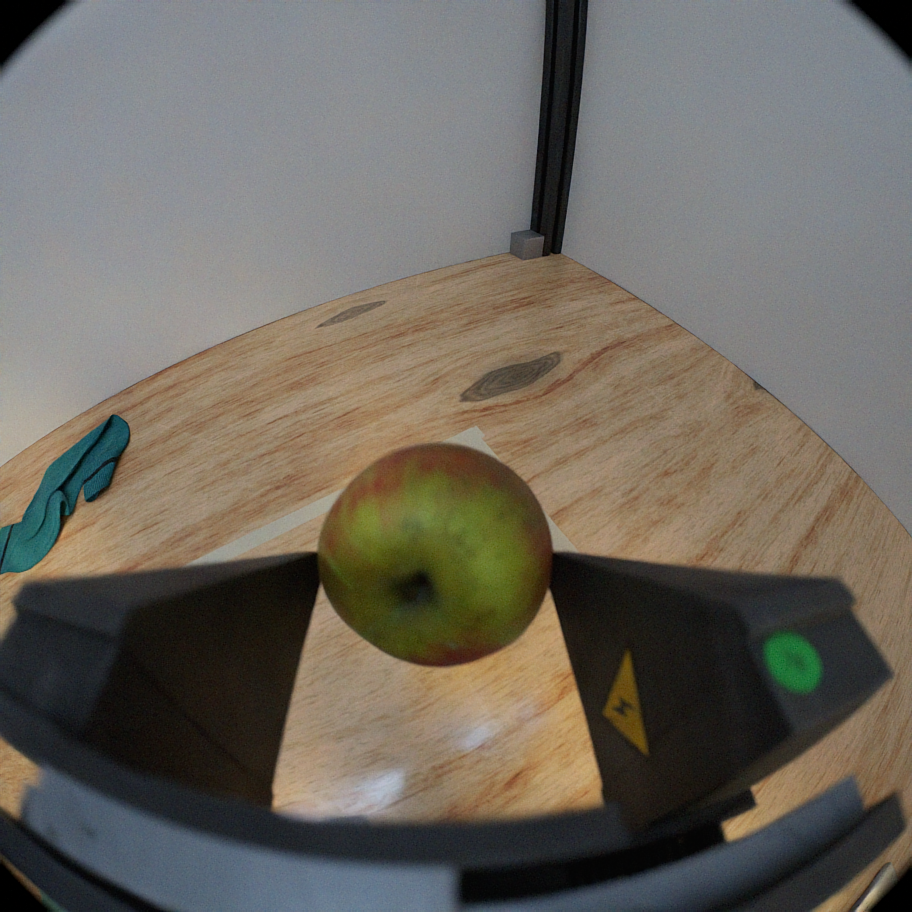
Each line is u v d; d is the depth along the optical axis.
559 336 0.445
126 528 0.285
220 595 0.063
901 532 0.269
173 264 0.350
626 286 0.522
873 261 0.221
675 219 0.401
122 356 0.378
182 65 0.204
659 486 0.314
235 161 0.313
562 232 0.569
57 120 0.157
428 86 0.349
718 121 0.281
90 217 0.256
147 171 0.265
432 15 0.278
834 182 0.215
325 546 0.112
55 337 0.305
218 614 0.061
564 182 0.501
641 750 0.060
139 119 0.220
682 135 0.327
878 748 0.151
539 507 0.123
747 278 0.359
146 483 0.315
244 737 0.063
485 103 0.395
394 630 0.111
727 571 0.067
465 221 0.518
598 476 0.321
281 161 0.340
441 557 0.102
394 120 0.366
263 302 0.449
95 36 0.112
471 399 0.377
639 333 0.456
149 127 0.233
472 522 0.103
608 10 0.275
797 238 0.284
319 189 0.387
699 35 0.222
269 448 0.341
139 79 0.188
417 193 0.452
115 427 0.360
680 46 0.250
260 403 0.378
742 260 0.353
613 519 0.296
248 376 0.406
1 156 0.131
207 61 0.216
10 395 0.296
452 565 0.102
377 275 0.512
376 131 0.367
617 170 0.430
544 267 0.563
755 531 0.284
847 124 0.164
